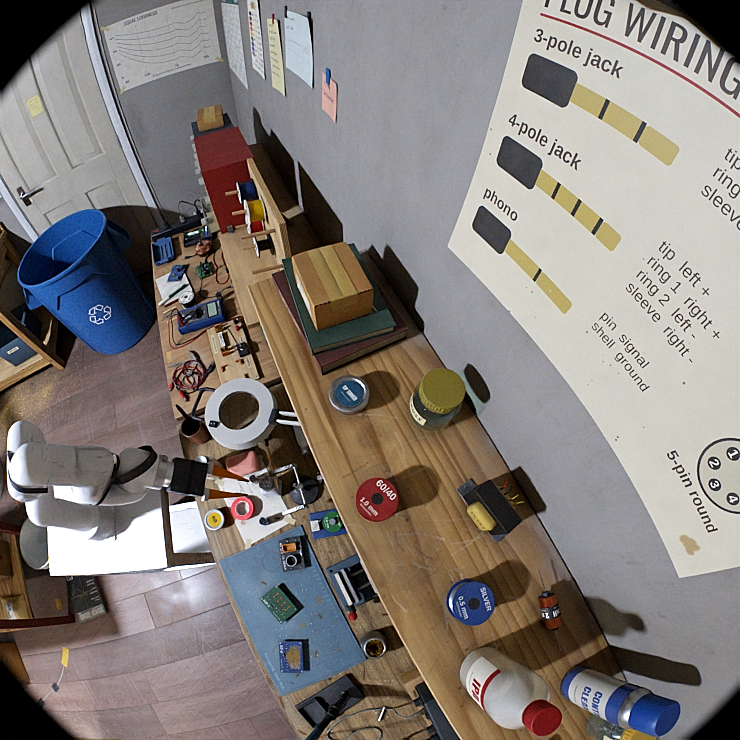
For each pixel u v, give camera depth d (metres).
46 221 1.476
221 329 1.105
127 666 1.102
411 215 0.448
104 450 0.545
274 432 0.976
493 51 0.208
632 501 0.267
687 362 0.183
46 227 1.504
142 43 1.019
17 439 0.450
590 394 0.277
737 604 0.159
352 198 0.613
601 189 0.194
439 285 0.458
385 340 0.528
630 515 0.273
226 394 0.671
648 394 0.221
